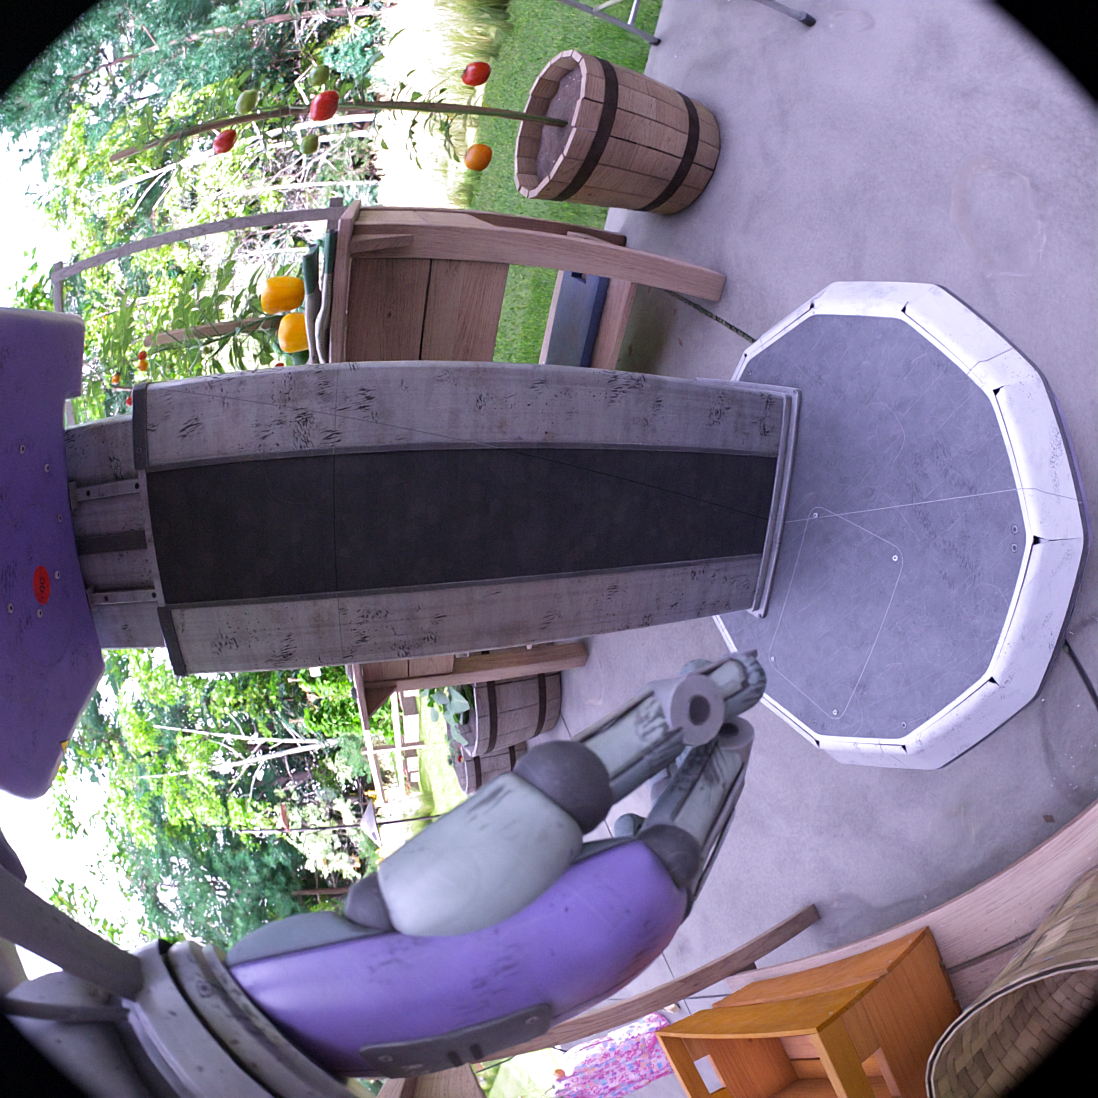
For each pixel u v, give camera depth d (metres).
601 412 0.449
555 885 0.079
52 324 0.199
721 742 0.122
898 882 0.553
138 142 0.427
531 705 1.898
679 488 0.506
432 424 0.399
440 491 0.420
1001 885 0.228
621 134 0.737
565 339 1.198
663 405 0.469
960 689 0.337
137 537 0.333
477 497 0.433
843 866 0.686
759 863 0.911
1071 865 0.148
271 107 0.582
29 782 0.151
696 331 1.042
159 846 13.509
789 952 0.761
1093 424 0.275
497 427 0.420
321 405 0.360
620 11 0.904
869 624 0.452
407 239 0.691
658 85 0.707
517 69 1.892
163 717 19.657
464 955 0.065
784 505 0.557
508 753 2.387
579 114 0.684
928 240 0.457
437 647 0.465
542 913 0.074
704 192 0.908
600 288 1.023
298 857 15.744
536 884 0.077
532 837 0.082
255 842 14.913
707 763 0.115
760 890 0.894
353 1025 0.050
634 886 0.081
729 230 0.871
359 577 0.417
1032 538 0.264
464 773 2.637
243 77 0.522
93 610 0.319
